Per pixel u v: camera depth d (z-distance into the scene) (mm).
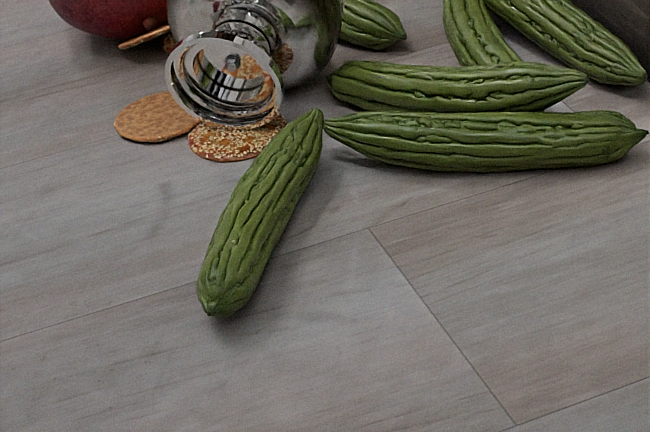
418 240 794
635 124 872
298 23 900
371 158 876
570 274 750
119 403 705
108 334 755
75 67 1038
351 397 688
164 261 808
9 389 724
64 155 927
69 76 1027
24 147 944
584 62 912
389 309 744
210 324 752
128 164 907
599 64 899
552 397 669
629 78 885
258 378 709
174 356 732
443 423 663
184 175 886
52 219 861
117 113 968
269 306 759
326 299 758
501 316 727
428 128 834
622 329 705
